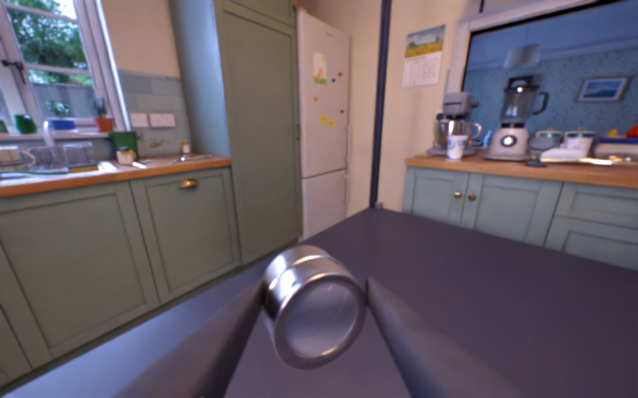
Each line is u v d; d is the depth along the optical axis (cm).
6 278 80.0
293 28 150.4
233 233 146.3
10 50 115.4
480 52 404.8
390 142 187.0
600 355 36.4
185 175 118.3
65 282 92.0
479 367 6.7
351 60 194.9
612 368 34.5
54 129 121.2
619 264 80.2
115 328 113.0
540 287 51.8
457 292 50.7
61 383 33.7
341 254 66.6
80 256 94.0
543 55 350.7
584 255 85.6
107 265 101.3
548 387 32.1
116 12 129.9
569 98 346.1
